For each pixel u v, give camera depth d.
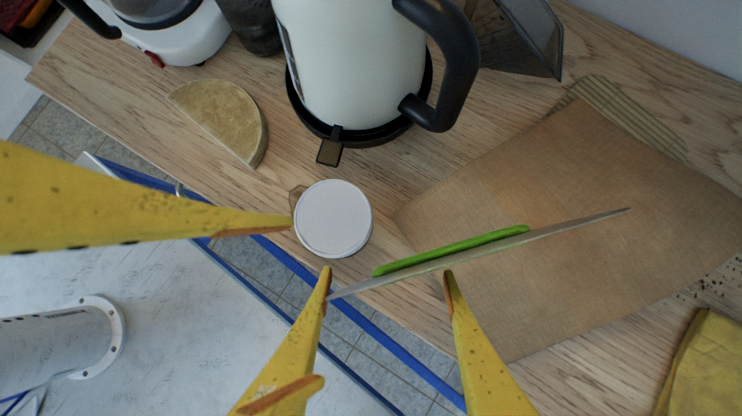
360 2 0.221
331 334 1.244
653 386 0.354
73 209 0.084
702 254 0.308
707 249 0.308
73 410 0.517
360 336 1.238
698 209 0.317
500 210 0.308
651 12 0.393
